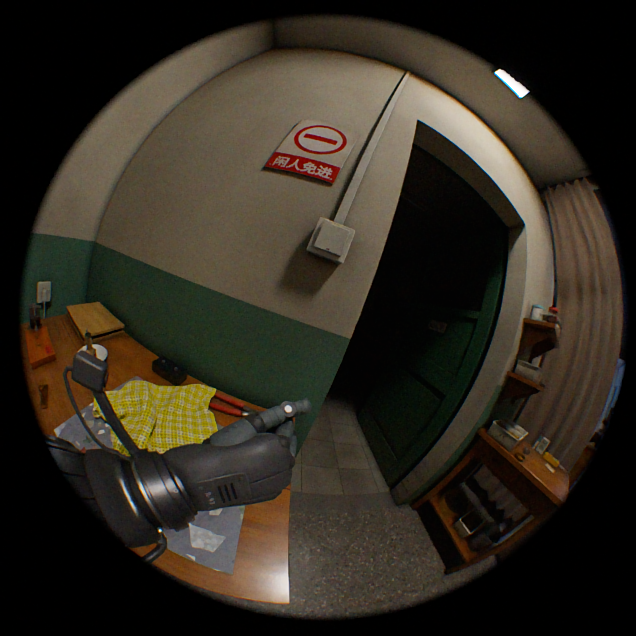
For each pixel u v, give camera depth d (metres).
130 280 0.324
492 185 0.415
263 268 0.374
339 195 0.363
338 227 0.333
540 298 0.519
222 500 0.057
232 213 0.345
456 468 0.555
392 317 3.452
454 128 0.326
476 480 0.650
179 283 0.353
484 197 0.529
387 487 0.827
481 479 0.607
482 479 0.596
